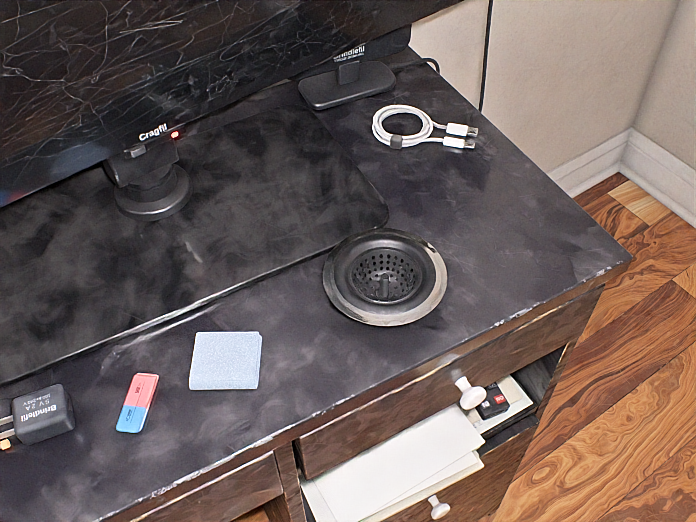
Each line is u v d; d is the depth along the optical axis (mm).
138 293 619
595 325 1541
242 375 563
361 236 636
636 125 1785
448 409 888
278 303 625
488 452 892
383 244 630
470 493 1003
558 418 1392
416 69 862
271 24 585
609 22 1400
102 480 516
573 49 1387
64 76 494
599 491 1292
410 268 621
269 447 549
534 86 1392
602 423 1384
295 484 671
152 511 529
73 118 521
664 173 1760
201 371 566
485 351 637
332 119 797
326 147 749
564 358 819
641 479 1306
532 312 627
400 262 629
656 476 1310
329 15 621
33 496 508
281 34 600
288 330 606
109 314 604
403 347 594
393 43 811
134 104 549
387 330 605
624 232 1726
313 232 667
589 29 1373
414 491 819
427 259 614
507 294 630
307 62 642
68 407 537
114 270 637
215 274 633
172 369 580
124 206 678
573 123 1598
